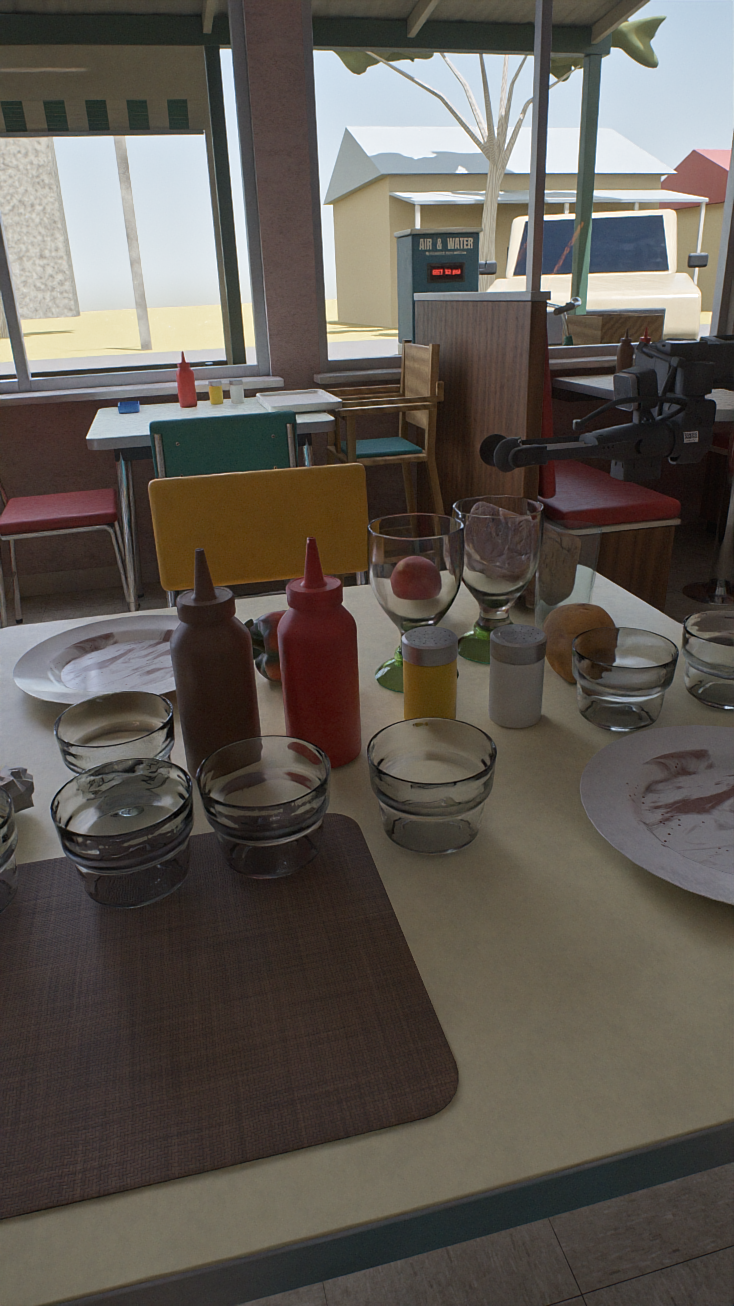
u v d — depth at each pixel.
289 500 1.380
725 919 0.499
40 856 0.582
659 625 0.926
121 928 0.510
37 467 3.165
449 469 2.990
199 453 2.041
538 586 0.935
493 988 0.457
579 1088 0.397
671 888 0.526
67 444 3.157
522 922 0.504
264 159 2.922
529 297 2.170
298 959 0.481
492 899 0.524
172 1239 0.339
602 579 1.075
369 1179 0.360
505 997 0.451
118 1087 0.406
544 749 0.690
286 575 1.416
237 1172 0.365
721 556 2.976
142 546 3.386
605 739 0.701
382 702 0.780
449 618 0.969
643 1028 0.428
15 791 0.608
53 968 0.481
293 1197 0.354
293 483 1.373
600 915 0.507
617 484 2.758
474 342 2.595
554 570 0.939
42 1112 0.394
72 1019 0.446
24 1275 0.327
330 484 1.385
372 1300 0.957
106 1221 0.347
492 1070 0.409
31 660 0.861
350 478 1.389
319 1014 0.444
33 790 0.631
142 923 0.514
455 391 2.821
